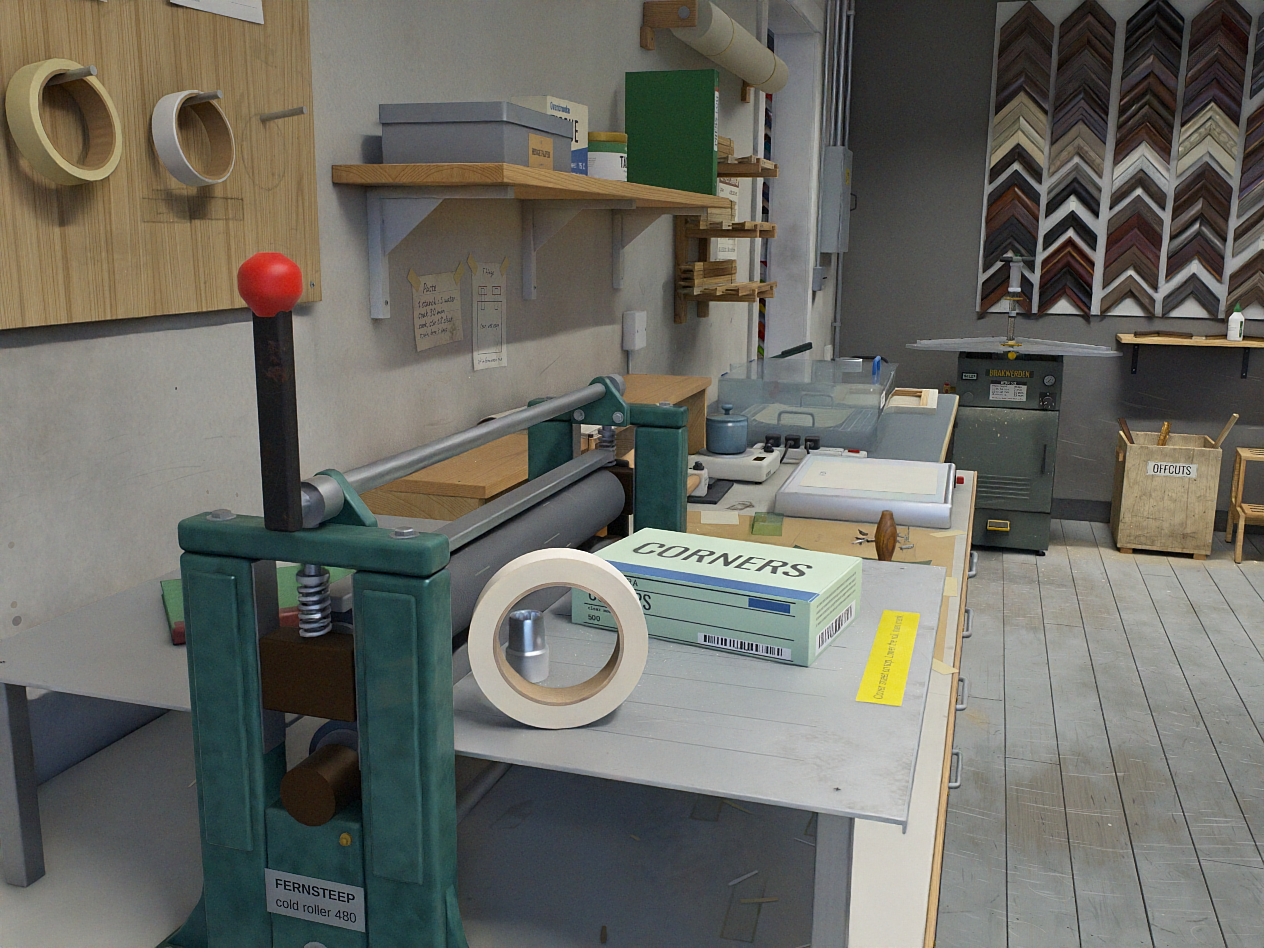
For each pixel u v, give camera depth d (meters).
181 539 0.678
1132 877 2.499
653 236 2.691
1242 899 2.419
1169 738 3.199
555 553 0.702
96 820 0.937
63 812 0.949
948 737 1.110
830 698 0.767
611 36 2.312
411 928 0.681
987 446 4.990
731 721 0.729
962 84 5.458
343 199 1.413
